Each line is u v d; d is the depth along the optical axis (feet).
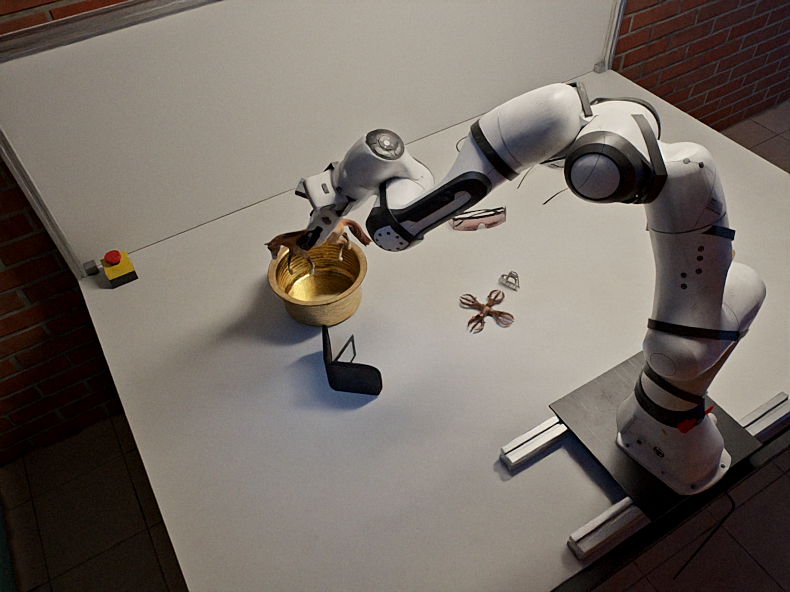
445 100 6.612
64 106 4.714
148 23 4.647
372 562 3.881
